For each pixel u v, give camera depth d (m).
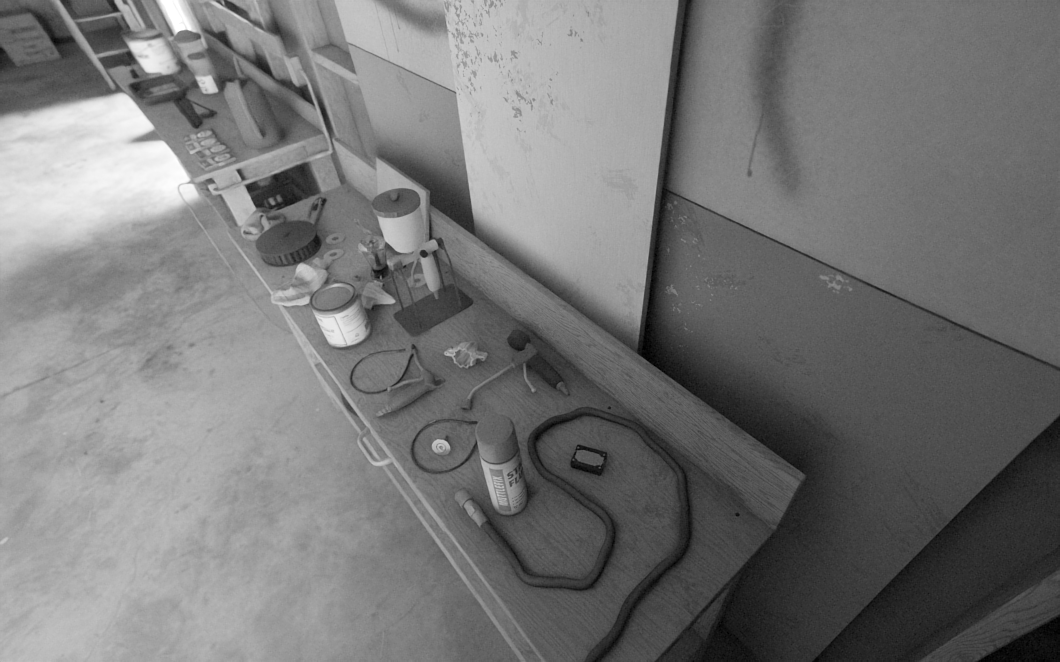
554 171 1.058
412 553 1.829
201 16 3.206
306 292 1.460
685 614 0.833
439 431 1.113
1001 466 0.699
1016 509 0.822
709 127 0.788
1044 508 0.790
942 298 0.650
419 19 1.265
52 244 3.400
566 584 0.864
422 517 1.601
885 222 0.658
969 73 0.531
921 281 0.659
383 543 1.861
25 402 2.452
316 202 1.798
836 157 0.666
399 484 1.684
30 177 4.089
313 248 1.597
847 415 0.850
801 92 0.661
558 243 1.165
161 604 1.768
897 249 0.663
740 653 1.555
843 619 1.120
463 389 1.189
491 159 1.221
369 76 1.652
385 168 1.530
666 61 0.744
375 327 1.353
